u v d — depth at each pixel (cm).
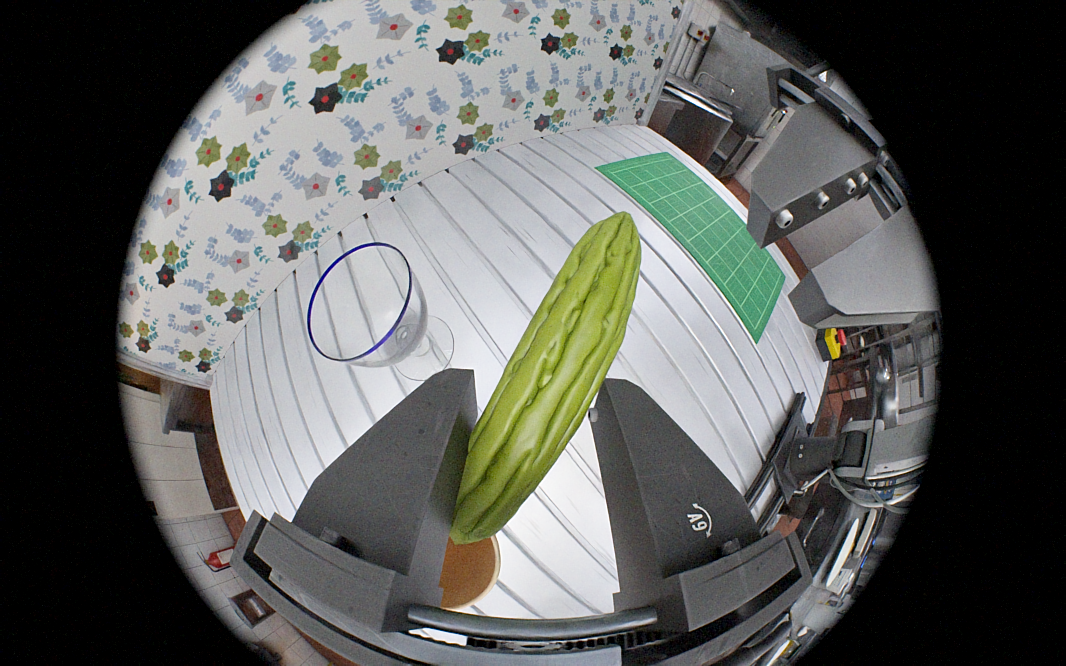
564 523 23.5
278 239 22.5
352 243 30.7
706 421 26.2
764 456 24.8
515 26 13.8
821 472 14.7
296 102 8.8
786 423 25.8
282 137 11.3
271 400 23.2
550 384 7.5
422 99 20.8
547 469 7.8
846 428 12.9
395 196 33.6
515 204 33.5
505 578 20.1
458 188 34.3
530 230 32.2
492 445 7.5
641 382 27.5
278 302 27.4
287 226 22.4
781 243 162.4
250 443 20.7
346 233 31.3
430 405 7.1
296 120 11.0
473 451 7.8
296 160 15.8
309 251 29.3
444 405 7.2
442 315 28.1
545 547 21.5
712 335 29.6
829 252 117.9
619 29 16.0
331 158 19.9
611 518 6.1
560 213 33.4
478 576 11.9
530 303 29.1
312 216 25.0
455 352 27.0
